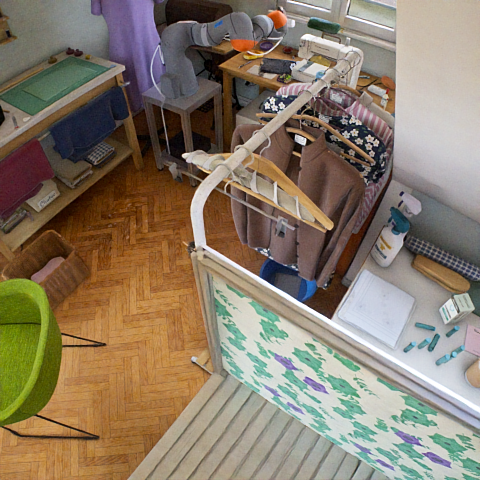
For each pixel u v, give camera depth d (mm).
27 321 1506
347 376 519
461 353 1121
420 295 1261
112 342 1946
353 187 1006
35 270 2220
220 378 992
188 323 2031
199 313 2070
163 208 2554
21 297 1401
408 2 251
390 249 1241
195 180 2637
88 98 2033
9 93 1943
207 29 1827
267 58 2420
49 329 1234
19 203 1900
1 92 1962
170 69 2072
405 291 1272
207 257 505
